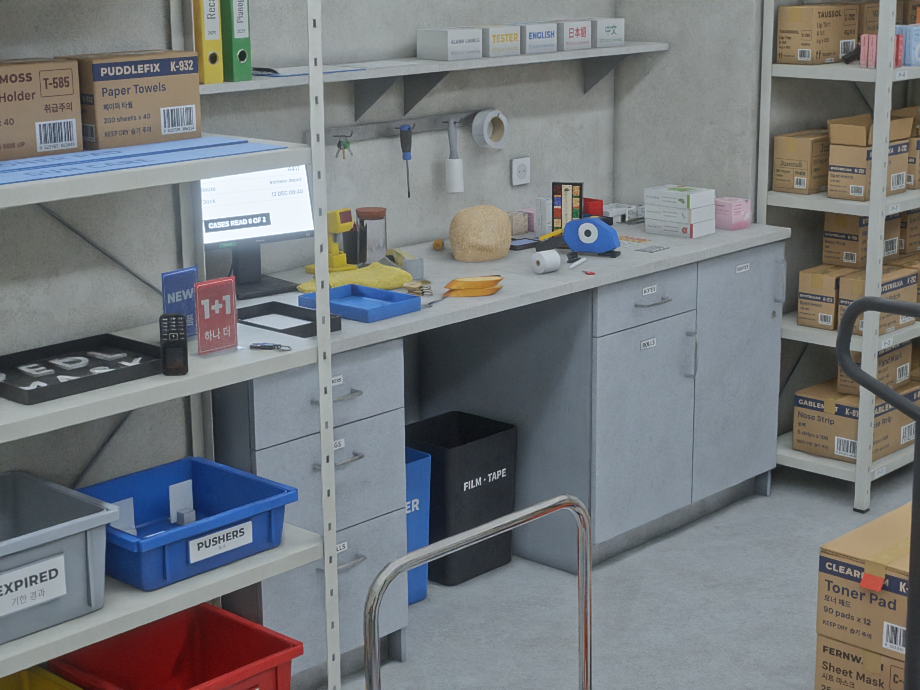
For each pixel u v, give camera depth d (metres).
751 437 5.277
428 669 4.191
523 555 4.929
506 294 4.295
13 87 3.112
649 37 5.469
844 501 5.394
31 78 3.137
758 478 5.456
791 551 4.964
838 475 5.322
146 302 3.618
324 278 3.378
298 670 3.930
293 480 3.819
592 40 5.200
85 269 3.486
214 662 3.750
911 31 5.084
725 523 5.204
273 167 3.236
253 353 3.346
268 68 4.265
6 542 2.960
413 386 5.084
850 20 5.302
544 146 5.385
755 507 5.346
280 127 4.543
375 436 3.998
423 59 4.780
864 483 5.257
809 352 5.762
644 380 4.791
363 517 4.012
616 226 5.274
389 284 4.337
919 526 2.854
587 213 5.381
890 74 4.960
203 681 3.787
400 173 4.915
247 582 3.360
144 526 3.596
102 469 3.601
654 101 5.502
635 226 5.271
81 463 3.558
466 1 5.007
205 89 4.030
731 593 4.653
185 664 3.763
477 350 4.902
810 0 5.407
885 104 4.966
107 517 3.109
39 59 3.233
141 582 3.244
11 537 3.360
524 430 4.832
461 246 4.716
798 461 5.417
